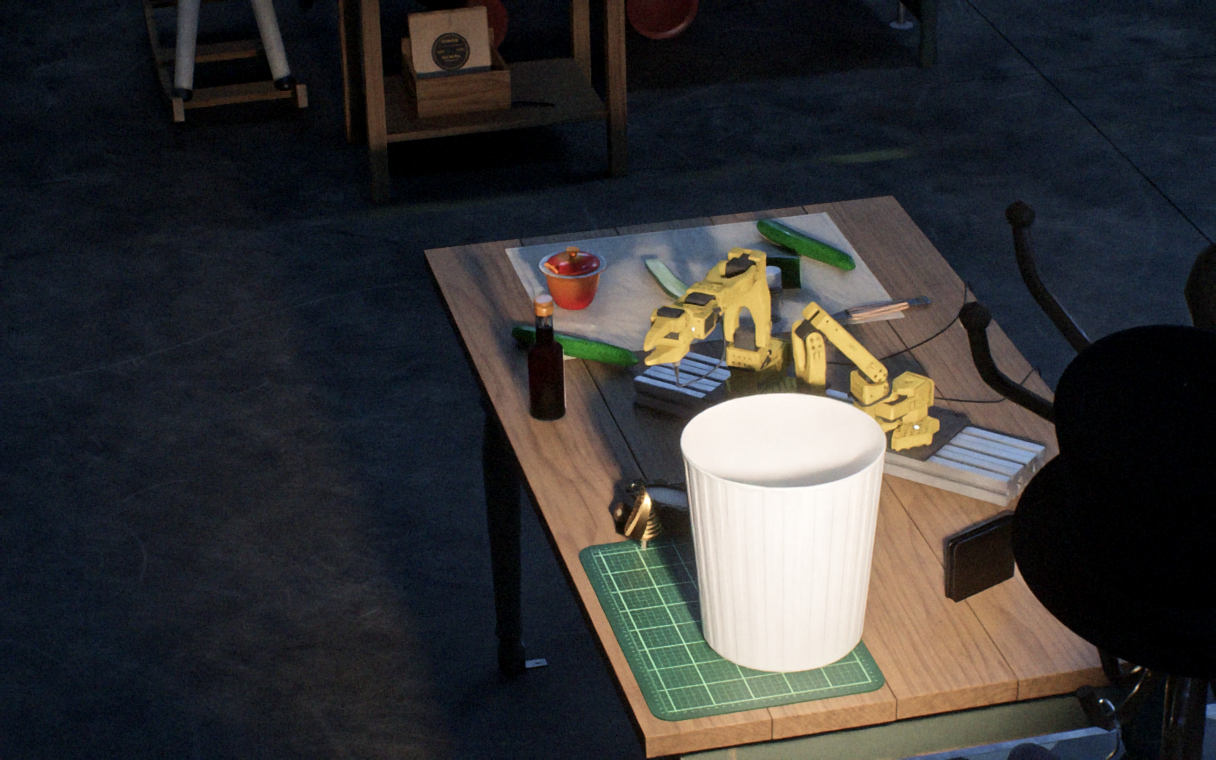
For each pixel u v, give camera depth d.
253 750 5.165
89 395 6.351
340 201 7.212
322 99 7.790
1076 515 2.451
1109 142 7.431
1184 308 6.602
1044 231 6.974
